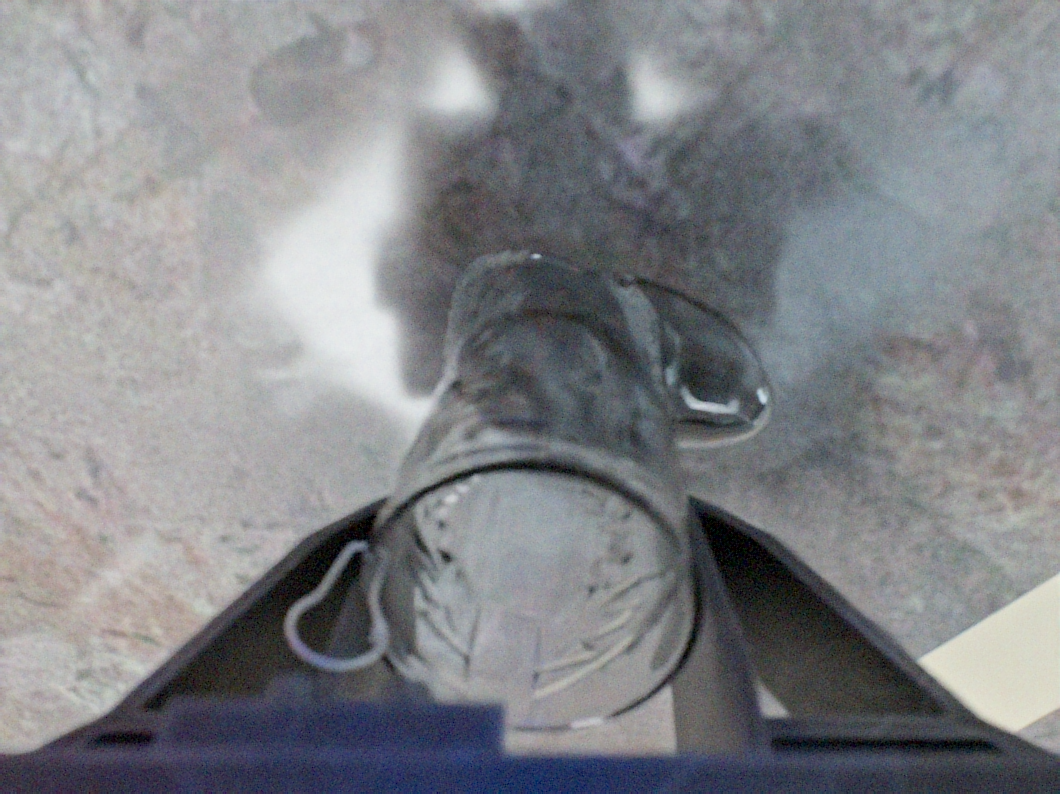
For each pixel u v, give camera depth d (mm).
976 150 140
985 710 195
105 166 152
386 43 140
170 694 96
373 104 144
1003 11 131
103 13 141
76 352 170
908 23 133
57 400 175
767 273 152
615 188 148
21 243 160
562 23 136
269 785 52
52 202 156
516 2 135
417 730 58
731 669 82
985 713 195
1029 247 147
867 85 137
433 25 138
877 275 151
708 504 117
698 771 52
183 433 177
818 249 150
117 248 159
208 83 145
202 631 99
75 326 167
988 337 155
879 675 97
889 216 146
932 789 51
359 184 150
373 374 167
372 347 165
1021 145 140
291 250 157
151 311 165
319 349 166
